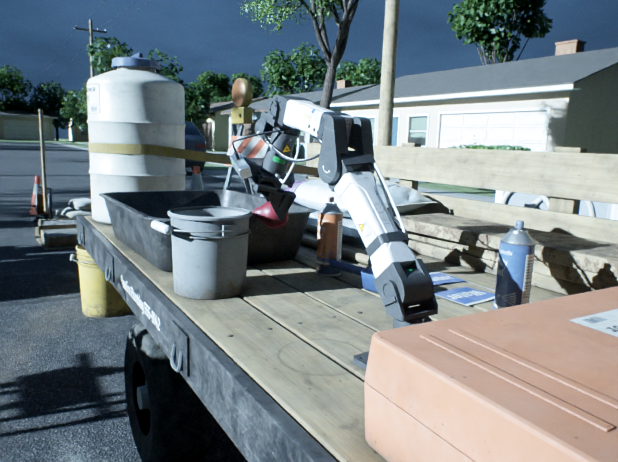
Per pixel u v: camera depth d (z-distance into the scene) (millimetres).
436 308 841
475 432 445
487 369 495
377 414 569
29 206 6703
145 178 1965
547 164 1558
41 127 5172
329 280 1310
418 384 509
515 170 1655
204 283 1107
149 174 1966
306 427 635
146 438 1437
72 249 4295
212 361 831
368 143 959
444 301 1164
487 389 457
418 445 511
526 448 401
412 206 1828
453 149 1874
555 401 436
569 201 1524
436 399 487
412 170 2066
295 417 657
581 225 1478
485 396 444
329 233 1329
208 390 856
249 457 722
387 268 835
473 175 1802
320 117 986
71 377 2038
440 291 1241
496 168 1718
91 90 1940
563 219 1524
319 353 853
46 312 2766
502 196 2574
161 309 1086
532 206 2422
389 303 817
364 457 575
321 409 675
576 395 452
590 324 638
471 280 1359
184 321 984
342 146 926
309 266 1458
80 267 2695
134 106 1908
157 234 1286
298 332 943
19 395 1884
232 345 874
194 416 1336
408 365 523
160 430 1300
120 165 1939
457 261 1529
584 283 1191
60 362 2168
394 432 545
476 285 1315
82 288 2715
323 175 954
